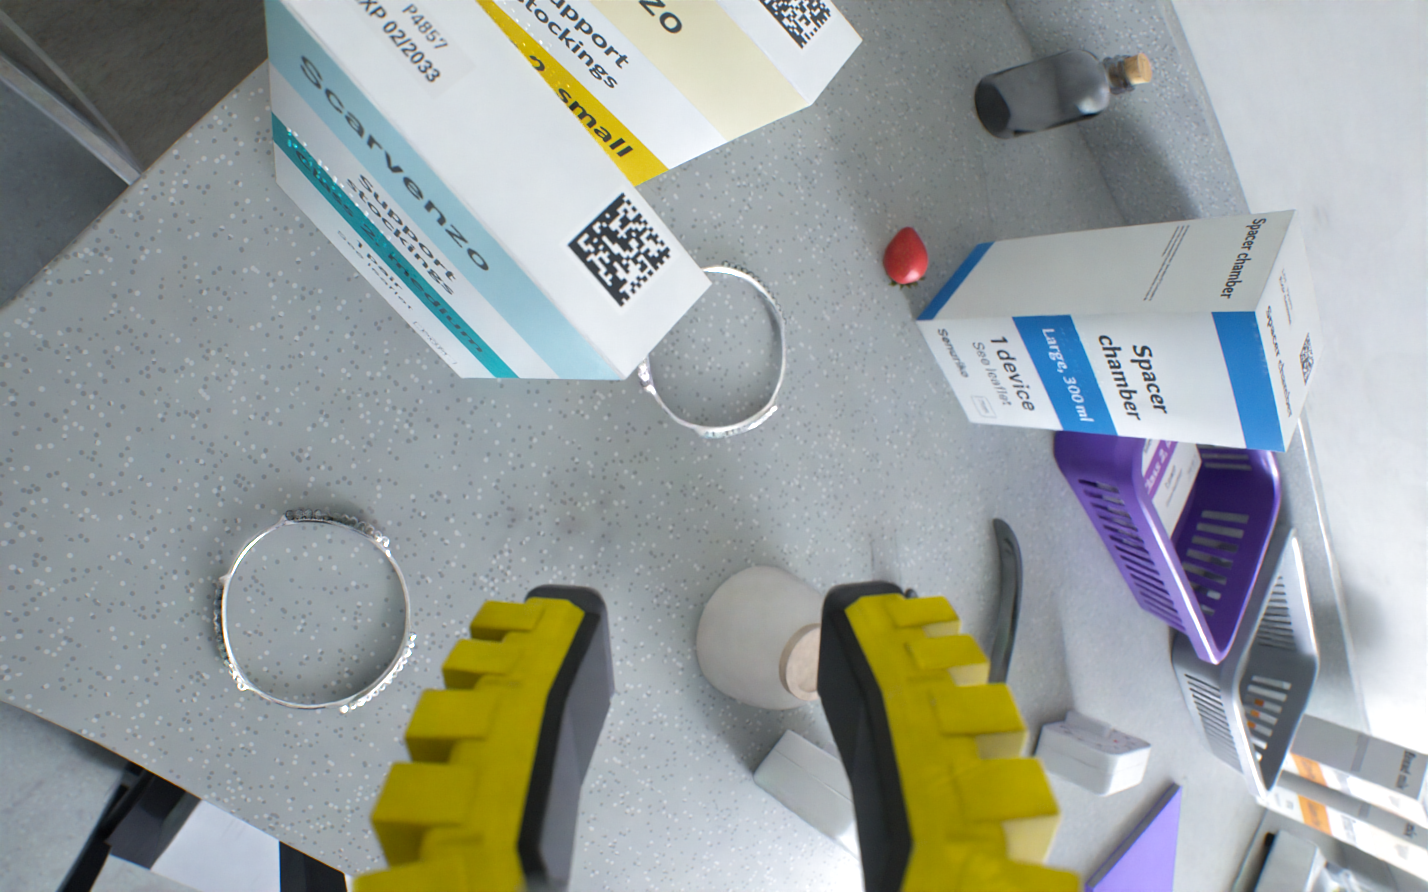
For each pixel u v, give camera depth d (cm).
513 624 10.8
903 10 35.3
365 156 13.4
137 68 31.9
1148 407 29.5
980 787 7.5
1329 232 38.8
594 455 29.0
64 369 19.0
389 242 17.5
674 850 32.8
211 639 22.1
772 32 14.8
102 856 71.6
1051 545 45.8
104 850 72.5
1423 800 62.0
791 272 33.0
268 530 22.6
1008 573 42.4
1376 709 75.8
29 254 80.1
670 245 14.1
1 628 18.6
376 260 20.3
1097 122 42.8
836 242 34.2
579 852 30.2
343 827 24.8
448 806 7.4
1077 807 53.1
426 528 25.9
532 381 27.4
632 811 31.4
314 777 24.2
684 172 29.8
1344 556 59.9
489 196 12.2
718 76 16.3
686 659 32.1
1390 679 69.5
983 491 41.4
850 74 33.8
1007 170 40.4
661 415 30.4
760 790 35.1
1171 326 25.6
